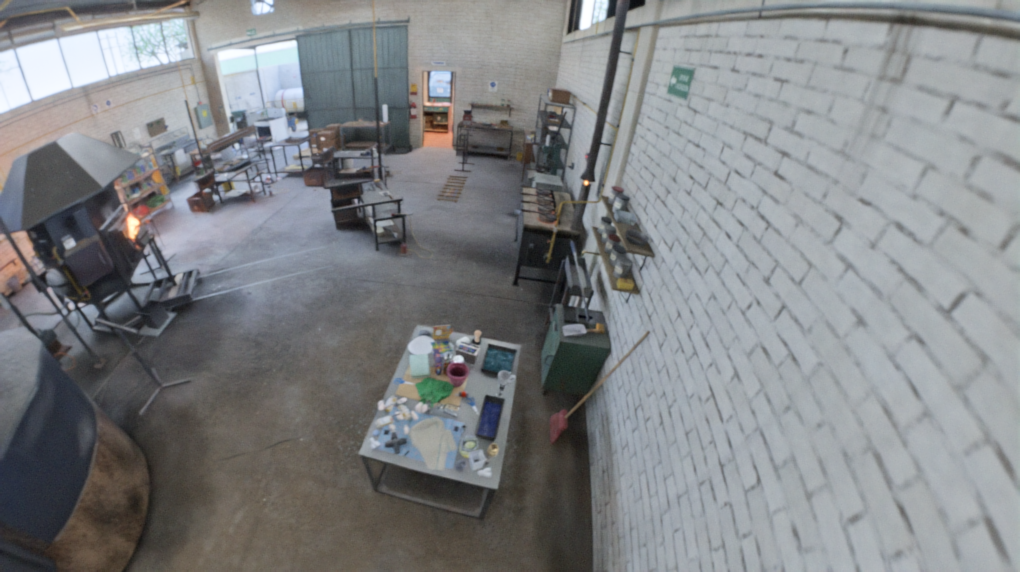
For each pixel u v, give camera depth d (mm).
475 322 3840
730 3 988
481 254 4868
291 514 2307
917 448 384
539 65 6938
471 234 5291
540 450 2747
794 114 786
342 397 3087
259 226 5549
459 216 5750
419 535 2256
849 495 538
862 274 587
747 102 1032
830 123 641
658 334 1854
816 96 669
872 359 543
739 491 972
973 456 253
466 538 2246
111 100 5527
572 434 2851
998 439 208
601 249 2579
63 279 2801
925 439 368
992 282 239
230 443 2683
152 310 3528
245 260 4744
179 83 7264
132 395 2950
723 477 1086
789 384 839
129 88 5862
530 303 4105
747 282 1106
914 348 425
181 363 3295
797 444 760
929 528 307
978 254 266
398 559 2130
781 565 690
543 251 3923
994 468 205
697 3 1255
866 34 420
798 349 818
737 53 1040
